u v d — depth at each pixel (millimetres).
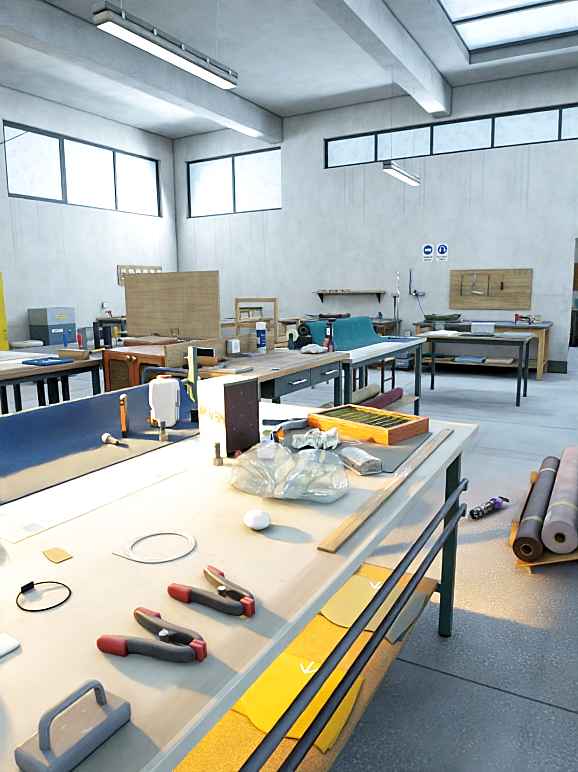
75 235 9716
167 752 589
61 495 1362
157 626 791
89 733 583
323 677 1006
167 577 966
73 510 1267
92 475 1513
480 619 2237
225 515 1235
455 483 2006
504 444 4758
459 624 2207
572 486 2932
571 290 8372
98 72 6827
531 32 7160
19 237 8772
